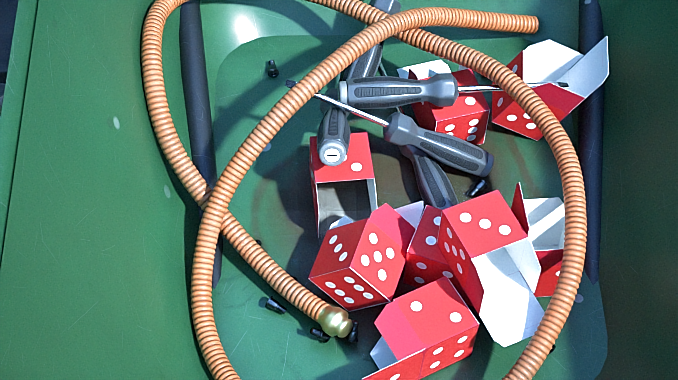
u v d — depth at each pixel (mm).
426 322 1058
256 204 1186
